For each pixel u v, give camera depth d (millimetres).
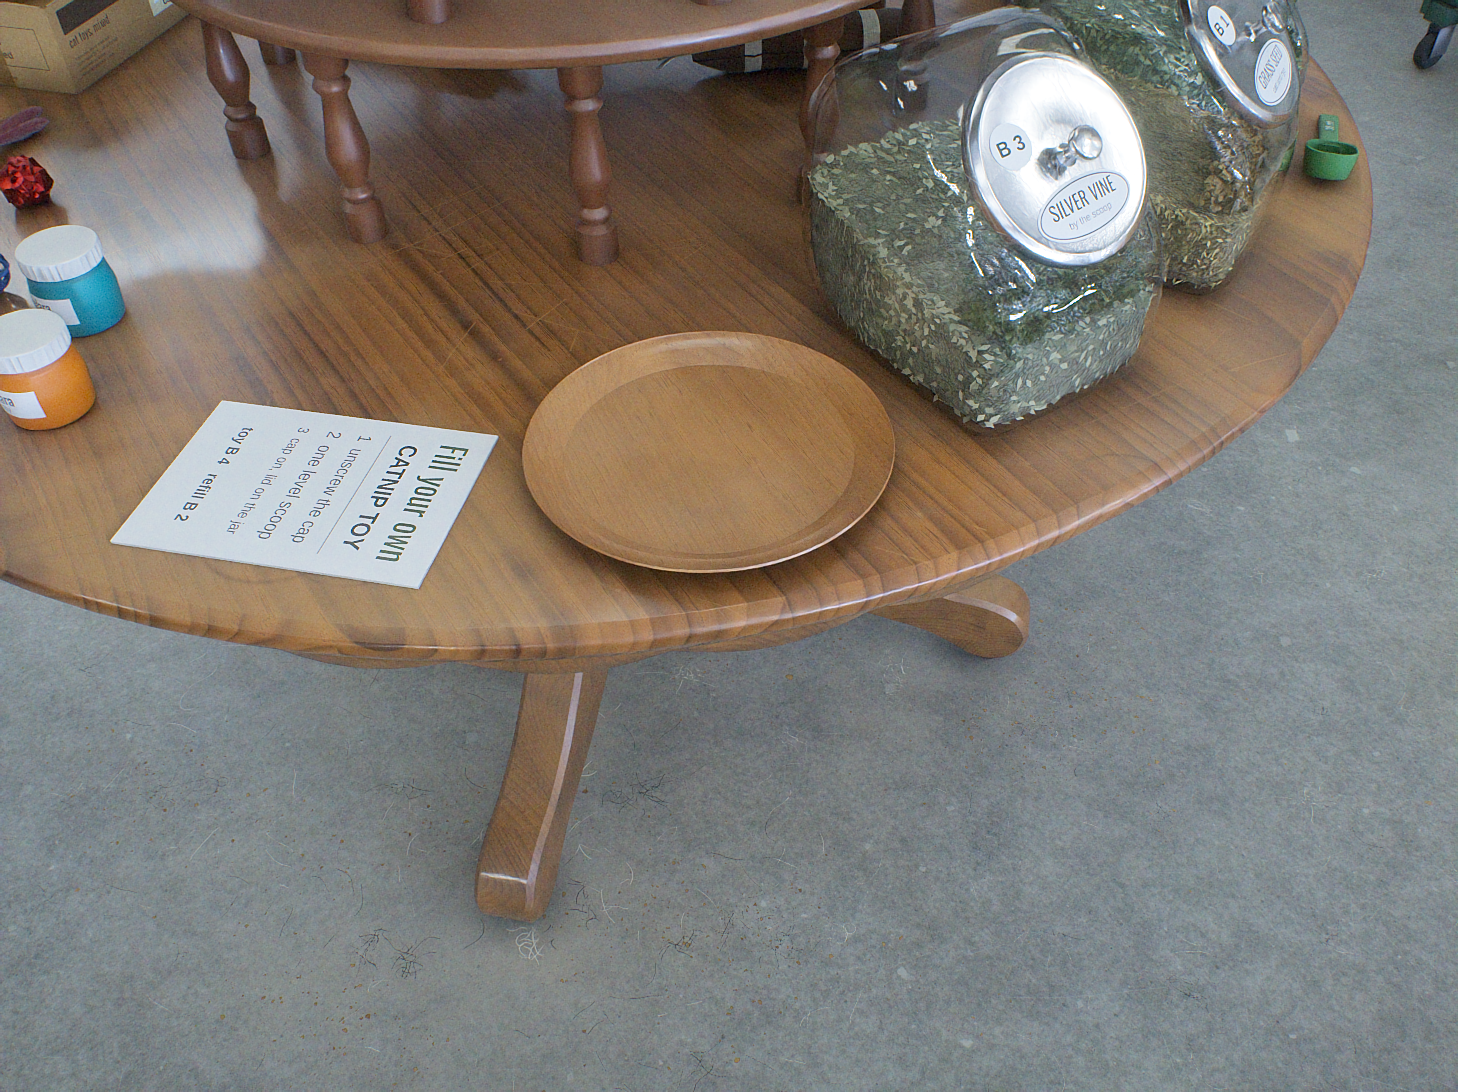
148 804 1590
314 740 1657
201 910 1485
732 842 1541
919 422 902
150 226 1105
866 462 856
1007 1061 1347
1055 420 902
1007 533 822
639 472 861
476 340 979
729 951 1440
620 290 1025
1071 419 902
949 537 820
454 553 815
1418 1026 1368
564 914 1476
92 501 855
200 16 966
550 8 932
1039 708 1678
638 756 1632
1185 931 1450
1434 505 1943
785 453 873
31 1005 1406
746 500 840
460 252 1069
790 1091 1328
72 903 1494
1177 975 1413
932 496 847
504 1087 1335
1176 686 1701
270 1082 1342
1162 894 1484
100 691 1720
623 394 921
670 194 1132
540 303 1014
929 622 1689
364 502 847
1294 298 1005
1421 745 1628
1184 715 1667
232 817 1575
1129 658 1737
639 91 1277
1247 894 1482
